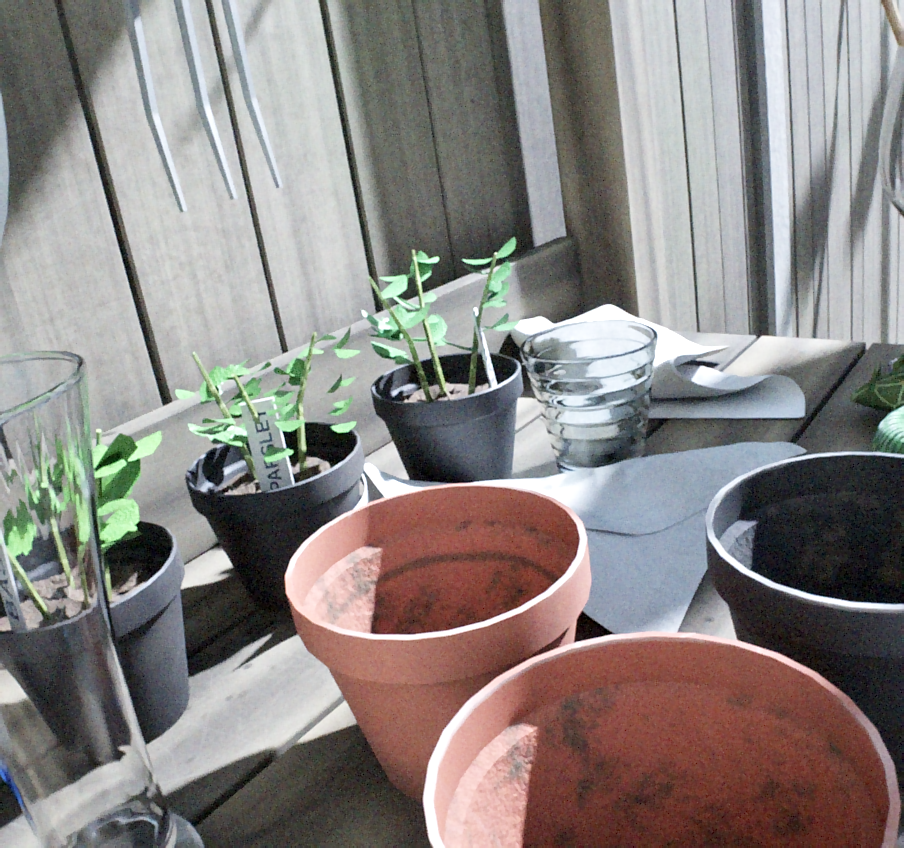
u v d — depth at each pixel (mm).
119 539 326
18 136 445
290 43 583
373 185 661
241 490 444
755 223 1333
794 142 1453
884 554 321
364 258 665
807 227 1555
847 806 197
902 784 272
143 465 475
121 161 494
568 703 241
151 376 528
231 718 366
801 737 216
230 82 548
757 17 1220
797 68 1434
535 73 820
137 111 498
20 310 458
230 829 306
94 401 499
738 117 1243
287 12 577
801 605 243
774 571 326
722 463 493
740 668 229
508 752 230
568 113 781
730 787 236
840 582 330
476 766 223
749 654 225
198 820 317
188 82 522
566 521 316
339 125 628
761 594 254
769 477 321
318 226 624
